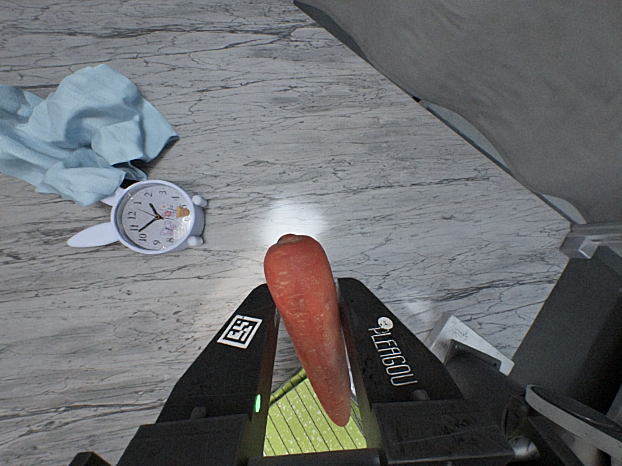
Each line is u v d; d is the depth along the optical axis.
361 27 0.346
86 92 0.266
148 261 0.313
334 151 0.351
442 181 0.361
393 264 0.342
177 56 0.345
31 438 0.282
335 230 0.339
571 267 1.326
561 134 0.293
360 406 0.083
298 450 0.264
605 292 1.329
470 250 0.354
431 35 0.284
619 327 1.314
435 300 0.342
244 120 0.344
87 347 0.297
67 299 0.300
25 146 0.270
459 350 0.315
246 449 0.060
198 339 0.309
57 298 0.299
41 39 0.330
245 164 0.337
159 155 0.328
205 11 0.355
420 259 0.346
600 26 0.211
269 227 0.331
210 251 0.321
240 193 0.333
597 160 0.279
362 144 0.356
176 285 0.313
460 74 0.309
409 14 0.281
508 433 0.222
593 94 0.250
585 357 1.280
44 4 0.335
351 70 0.367
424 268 0.345
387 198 0.351
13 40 0.327
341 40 1.343
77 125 0.275
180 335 0.307
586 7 0.206
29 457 0.280
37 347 0.292
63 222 0.309
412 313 0.337
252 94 0.349
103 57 0.335
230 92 0.346
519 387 0.240
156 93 0.337
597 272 1.337
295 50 0.362
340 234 0.339
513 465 0.063
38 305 0.297
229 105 0.344
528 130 0.321
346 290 0.118
